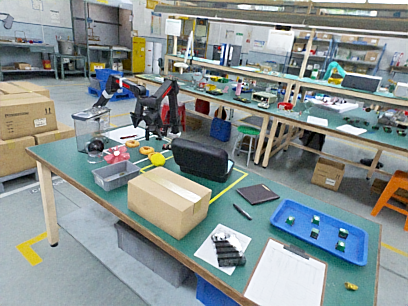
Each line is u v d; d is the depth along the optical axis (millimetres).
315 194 2914
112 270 1479
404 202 2863
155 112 1567
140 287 1404
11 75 6279
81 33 7304
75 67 7473
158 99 1544
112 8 7812
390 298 1777
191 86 3950
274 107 3334
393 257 2146
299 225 1164
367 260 1023
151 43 8909
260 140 3275
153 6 9055
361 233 1137
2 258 1684
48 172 1589
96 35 7671
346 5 3093
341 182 3269
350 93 3107
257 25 4132
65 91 5599
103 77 5451
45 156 1451
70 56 6640
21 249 1761
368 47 7295
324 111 3476
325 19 2843
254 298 802
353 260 968
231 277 867
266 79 3856
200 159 1267
